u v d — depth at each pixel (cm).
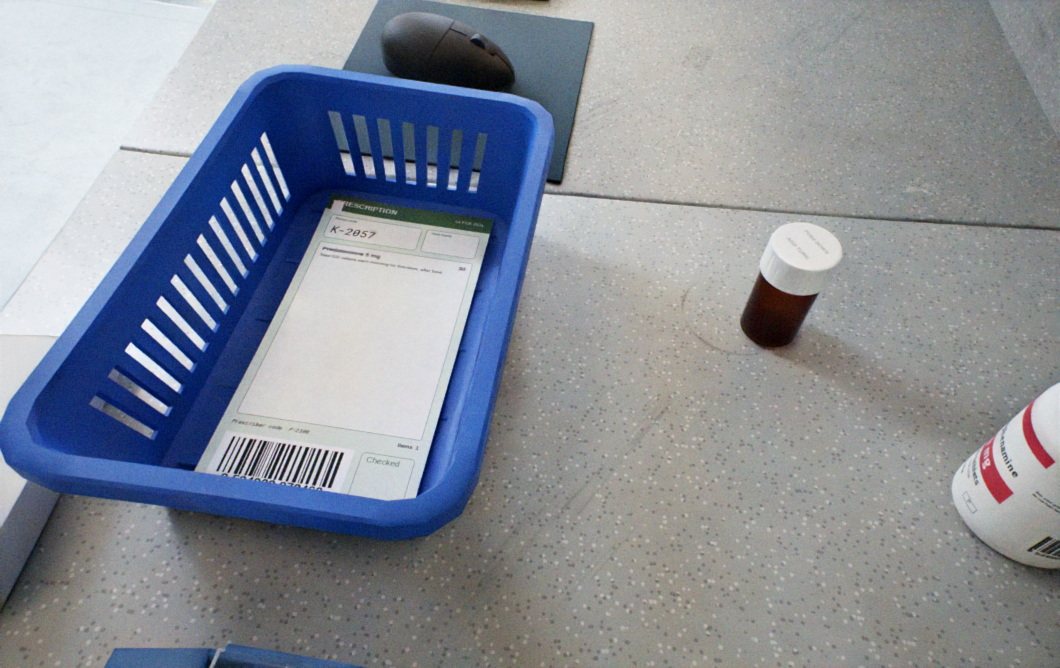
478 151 50.8
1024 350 42.1
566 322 42.2
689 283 44.3
